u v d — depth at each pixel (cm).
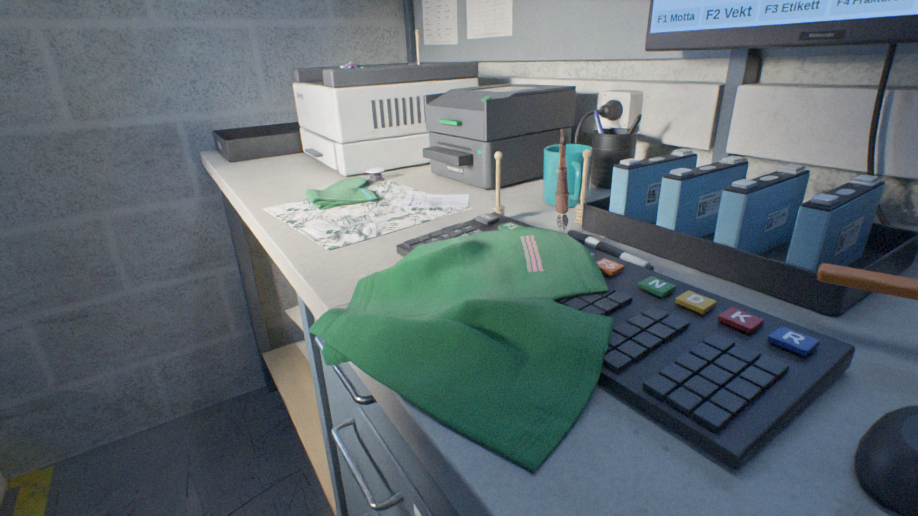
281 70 151.1
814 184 77.0
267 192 96.8
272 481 140.5
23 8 116.8
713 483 29.2
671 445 32.1
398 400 37.5
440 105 95.4
